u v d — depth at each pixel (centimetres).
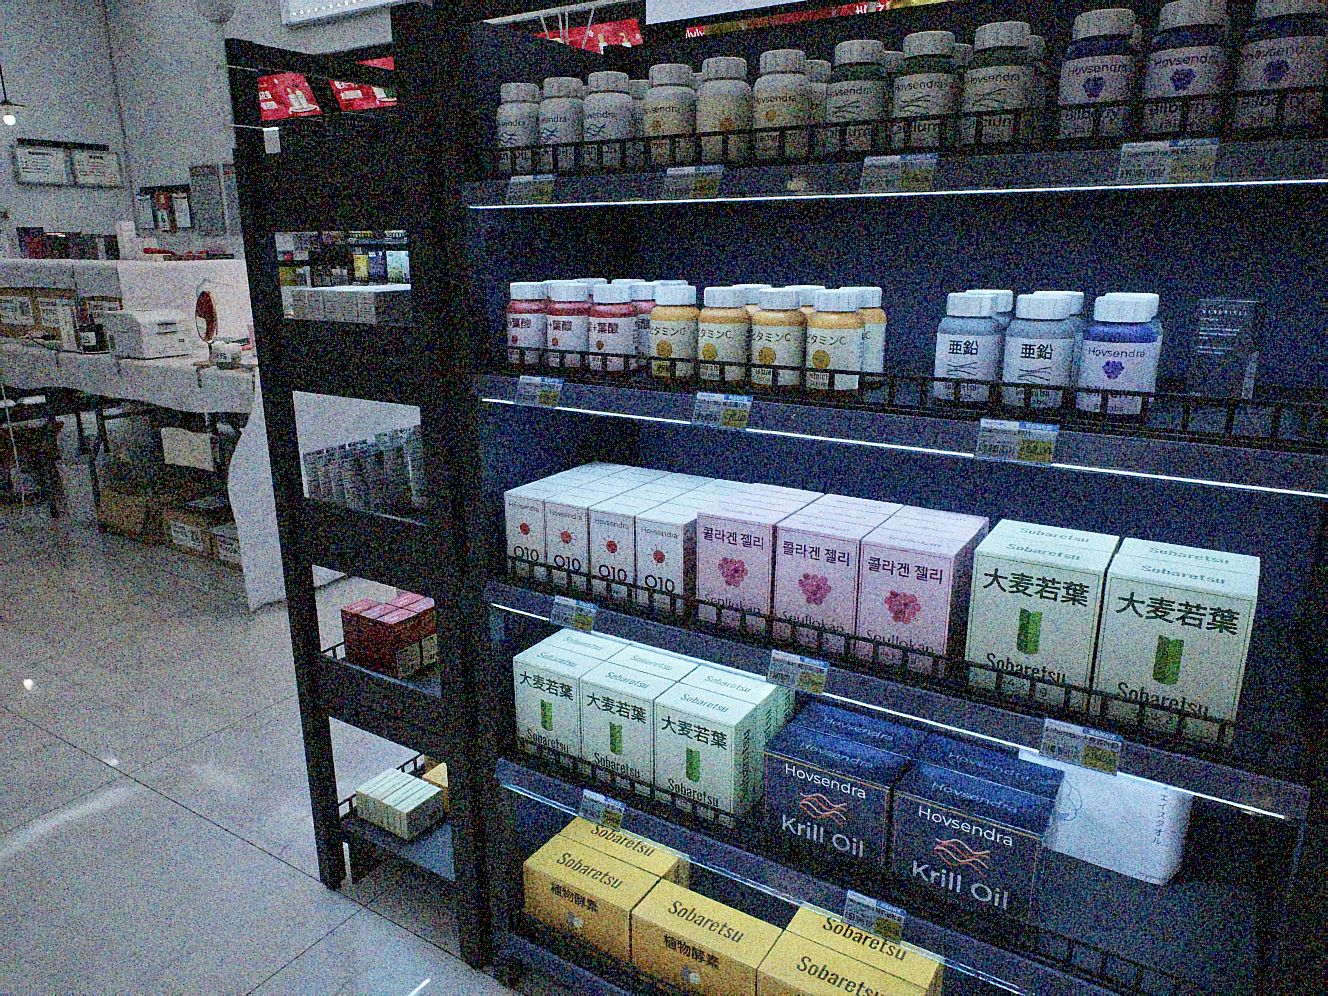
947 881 103.0
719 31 274.8
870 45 88.8
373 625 157.9
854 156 88.4
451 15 109.2
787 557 104.7
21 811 194.2
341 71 148.3
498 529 128.5
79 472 382.6
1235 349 89.7
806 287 104.6
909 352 126.9
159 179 820.5
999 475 124.1
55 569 338.3
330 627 286.0
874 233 125.8
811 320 97.7
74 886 171.4
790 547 104.2
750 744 119.1
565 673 128.0
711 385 105.2
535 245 137.5
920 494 130.7
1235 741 85.3
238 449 281.7
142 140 821.0
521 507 125.3
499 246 131.0
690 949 127.0
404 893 169.1
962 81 90.8
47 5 769.7
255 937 158.6
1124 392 80.4
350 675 152.7
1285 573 108.8
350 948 156.0
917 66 85.6
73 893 169.6
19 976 150.5
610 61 138.4
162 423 537.3
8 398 619.7
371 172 123.9
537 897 142.3
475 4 107.2
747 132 93.7
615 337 111.6
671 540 112.9
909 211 122.7
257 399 286.1
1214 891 106.2
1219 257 105.2
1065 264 114.0
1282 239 101.7
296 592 153.5
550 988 147.4
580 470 138.0
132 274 355.0
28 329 400.3
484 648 131.4
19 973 151.1
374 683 149.6
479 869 145.7
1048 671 91.5
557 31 499.8
